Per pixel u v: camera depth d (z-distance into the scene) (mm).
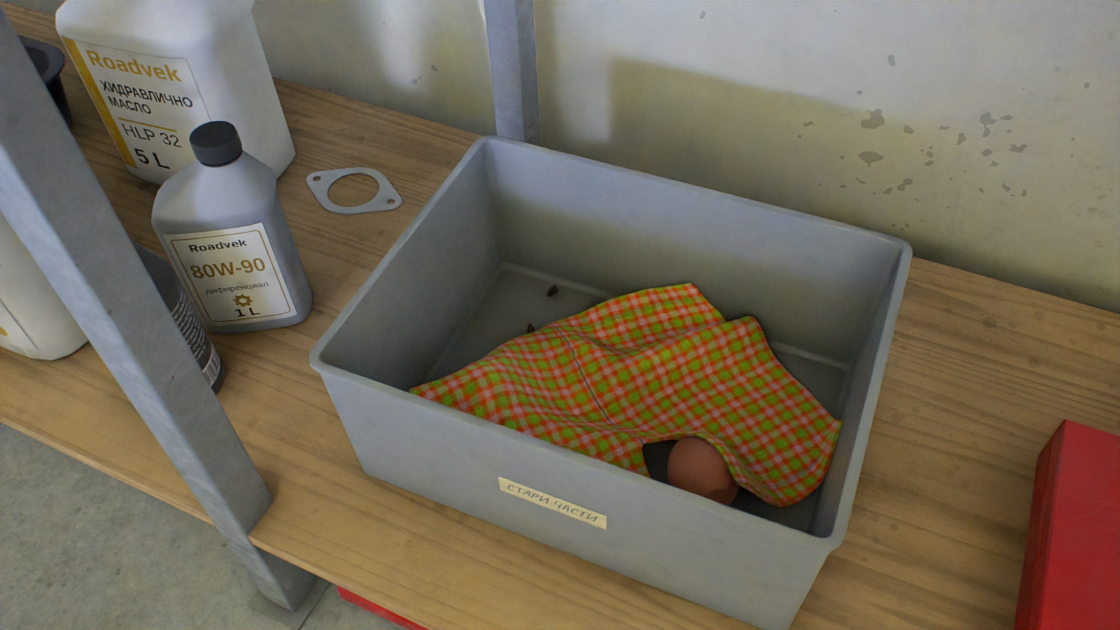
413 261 770
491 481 688
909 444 799
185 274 838
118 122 1001
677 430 806
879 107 926
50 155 467
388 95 1243
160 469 802
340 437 820
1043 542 684
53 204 478
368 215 1023
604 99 1079
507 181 868
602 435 776
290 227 1013
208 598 897
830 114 957
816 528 686
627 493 611
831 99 944
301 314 907
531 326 882
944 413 821
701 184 1107
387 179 1065
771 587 627
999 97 862
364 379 651
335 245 991
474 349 881
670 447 799
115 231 522
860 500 763
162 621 883
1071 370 850
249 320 893
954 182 949
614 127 1103
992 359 861
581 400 820
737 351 846
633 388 823
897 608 699
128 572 918
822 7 876
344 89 1275
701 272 848
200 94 929
